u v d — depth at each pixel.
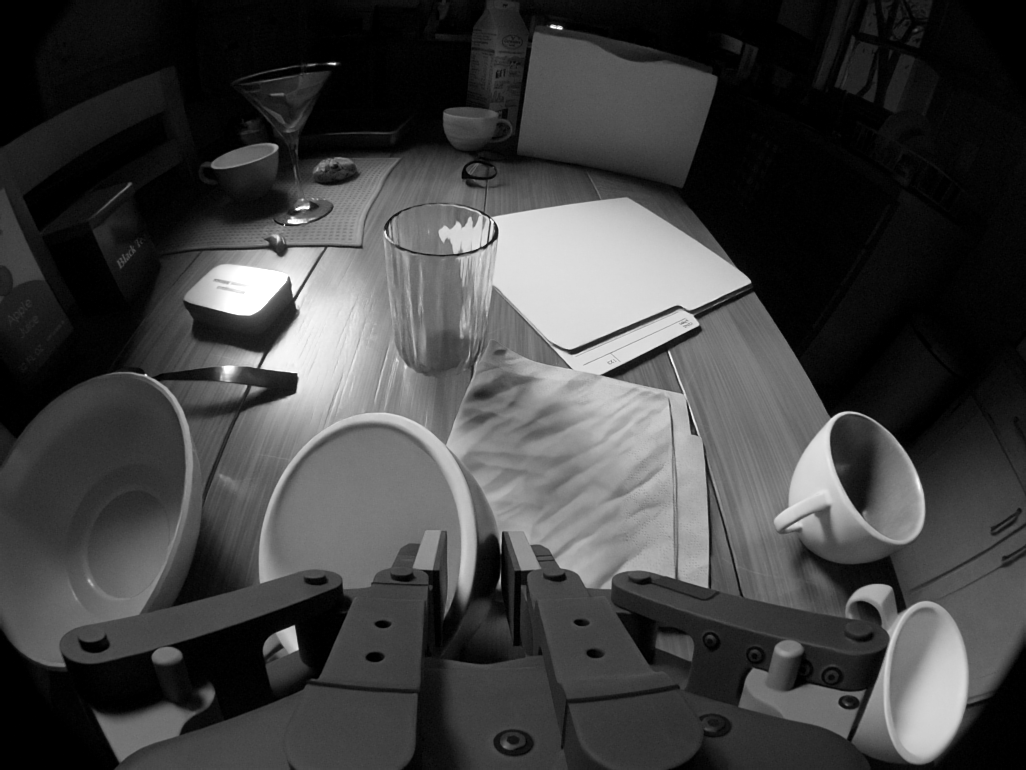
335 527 0.154
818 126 1.429
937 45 0.542
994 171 0.623
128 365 0.237
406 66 0.844
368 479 0.160
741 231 1.541
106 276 0.242
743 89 1.595
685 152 0.582
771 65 1.502
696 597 0.067
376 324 0.302
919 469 0.822
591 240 0.427
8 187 0.189
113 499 0.162
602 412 0.263
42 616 0.082
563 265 0.382
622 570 0.190
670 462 0.242
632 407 0.270
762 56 1.846
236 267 0.300
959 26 0.423
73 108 0.259
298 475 0.139
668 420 0.266
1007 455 0.515
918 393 0.885
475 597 0.097
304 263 0.349
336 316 0.303
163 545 0.156
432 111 0.933
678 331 0.337
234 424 0.225
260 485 0.200
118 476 0.168
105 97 0.309
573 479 0.227
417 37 1.429
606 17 2.025
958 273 0.871
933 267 0.878
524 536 0.116
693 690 0.056
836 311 1.042
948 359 0.774
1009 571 0.416
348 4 1.862
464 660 0.157
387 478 0.162
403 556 0.103
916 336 0.879
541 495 0.218
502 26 0.531
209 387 0.239
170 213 0.411
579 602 0.060
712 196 1.761
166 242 0.358
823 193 1.029
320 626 0.064
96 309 0.259
